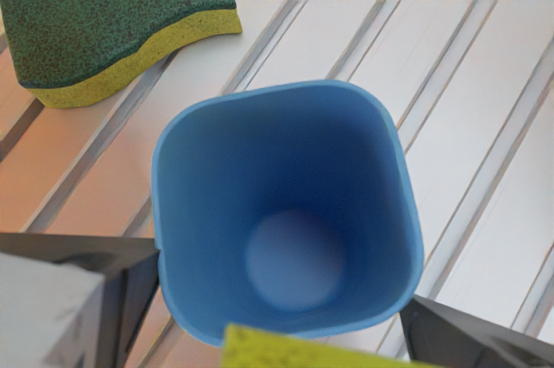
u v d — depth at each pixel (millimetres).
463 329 102
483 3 255
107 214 228
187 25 234
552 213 211
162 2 227
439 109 228
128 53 226
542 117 223
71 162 237
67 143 240
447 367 103
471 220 221
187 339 210
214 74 243
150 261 108
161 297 216
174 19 227
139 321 113
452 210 215
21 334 58
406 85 233
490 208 214
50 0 233
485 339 96
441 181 219
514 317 201
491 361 88
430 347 114
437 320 113
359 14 246
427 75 234
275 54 244
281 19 258
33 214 232
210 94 241
